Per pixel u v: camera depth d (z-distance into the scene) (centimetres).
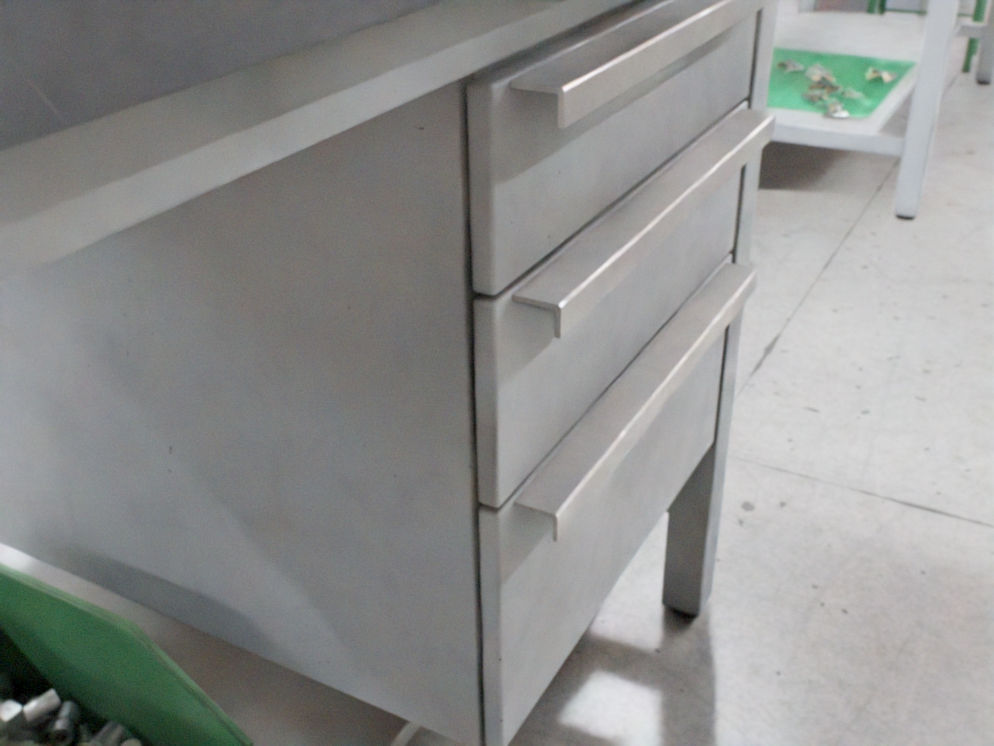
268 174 64.0
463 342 62.4
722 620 128.4
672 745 112.1
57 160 33.0
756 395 174.0
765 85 99.1
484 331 61.7
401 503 71.3
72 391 84.3
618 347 80.6
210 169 38.9
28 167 32.1
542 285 63.1
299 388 71.2
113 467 86.3
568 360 72.2
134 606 105.6
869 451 159.4
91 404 83.9
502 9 55.0
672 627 127.5
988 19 328.6
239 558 83.3
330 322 67.0
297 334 68.9
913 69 284.7
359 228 62.4
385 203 60.7
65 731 86.6
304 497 76.0
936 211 243.8
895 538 141.4
